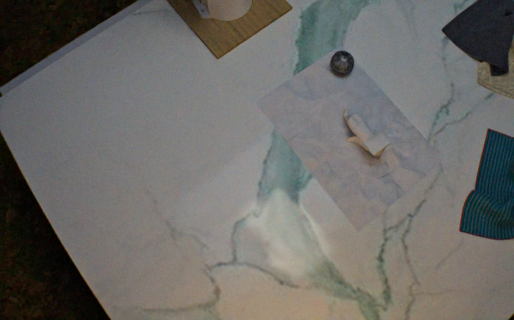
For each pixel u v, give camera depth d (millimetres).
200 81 1314
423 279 1032
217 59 1349
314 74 1323
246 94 1293
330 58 1349
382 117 1254
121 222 1114
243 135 1233
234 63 1343
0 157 2015
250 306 1012
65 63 1344
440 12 1430
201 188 1161
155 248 1082
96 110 1269
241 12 1397
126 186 1161
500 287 1005
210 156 1204
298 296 1023
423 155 1196
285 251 1079
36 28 2378
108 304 1008
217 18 1399
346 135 1230
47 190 1151
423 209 1123
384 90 1296
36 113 1262
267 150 1211
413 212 1120
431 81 1308
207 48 1368
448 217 1109
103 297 1017
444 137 1221
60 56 1359
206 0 1353
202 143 1222
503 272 1024
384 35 1388
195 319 996
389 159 1193
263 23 1395
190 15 1411
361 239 1090
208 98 1288
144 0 1460
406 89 1296
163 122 1252
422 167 1180
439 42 1374
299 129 1240
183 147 1216
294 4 1446
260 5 1428
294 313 1002
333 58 1300
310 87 1303
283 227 1109
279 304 1014
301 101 1281
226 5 1358
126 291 1026
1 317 1639
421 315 986
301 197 1147
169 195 1151
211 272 1054
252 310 1007
